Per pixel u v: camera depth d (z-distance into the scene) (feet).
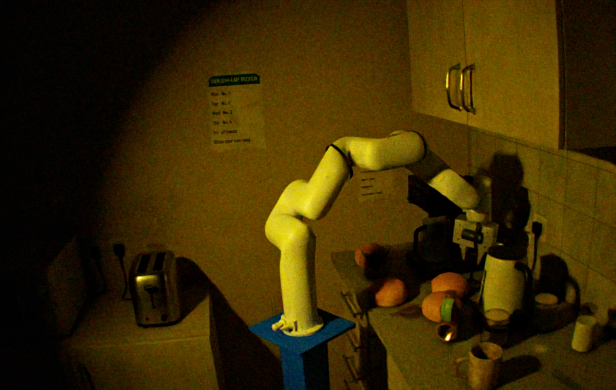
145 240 6.338
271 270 6.757
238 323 6.859
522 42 3.640
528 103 3.707
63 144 5.837
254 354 7.024
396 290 5.158
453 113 5.075
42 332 5.077
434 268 5.758
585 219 4.465
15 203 5.873
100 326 5.457
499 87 4.108
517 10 3.616
